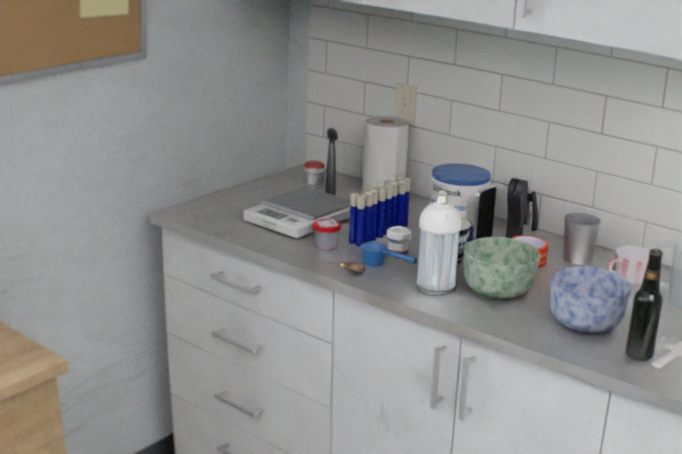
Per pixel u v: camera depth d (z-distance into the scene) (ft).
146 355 8.994
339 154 9.513
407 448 7.309
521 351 6.393
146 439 9.256
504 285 6.875
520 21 6.851
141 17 7.848
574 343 6.477
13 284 7.480
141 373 8.992
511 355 6.446
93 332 8.353
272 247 7.654
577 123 8.002
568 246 7.761
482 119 8.500
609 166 7.948
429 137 8.864
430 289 7.034
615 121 7.809
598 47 7.713
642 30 6.368
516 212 7.892
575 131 8.033
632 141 7.774
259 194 8.813
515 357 6.433
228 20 8.798
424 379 7.020
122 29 7.735
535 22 6.788
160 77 8.286
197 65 8.623
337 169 9.579
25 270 7.554
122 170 8.192
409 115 8.898
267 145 9.724
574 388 6.320
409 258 7.282
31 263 7.590
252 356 8.017
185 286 8.267
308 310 7.490
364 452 7.584
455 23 8.384
